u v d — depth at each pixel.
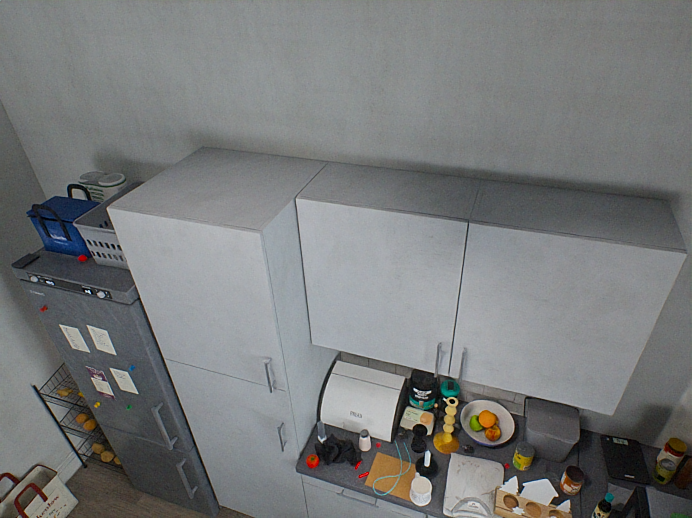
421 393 2.278
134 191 1.718
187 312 1.814
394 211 1.553
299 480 2.285
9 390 2.619
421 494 1.946
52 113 2.254
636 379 2.010
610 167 1.565
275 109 1.851
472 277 1.591
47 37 2.016
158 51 1.878
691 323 1.784
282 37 1.681
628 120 1.471
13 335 2.585
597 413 2.189
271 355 1.792
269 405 1.995
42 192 2.601
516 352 1.713
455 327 1.780
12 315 2.559
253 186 1.728
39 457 2.880
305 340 1.995
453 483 2.038
